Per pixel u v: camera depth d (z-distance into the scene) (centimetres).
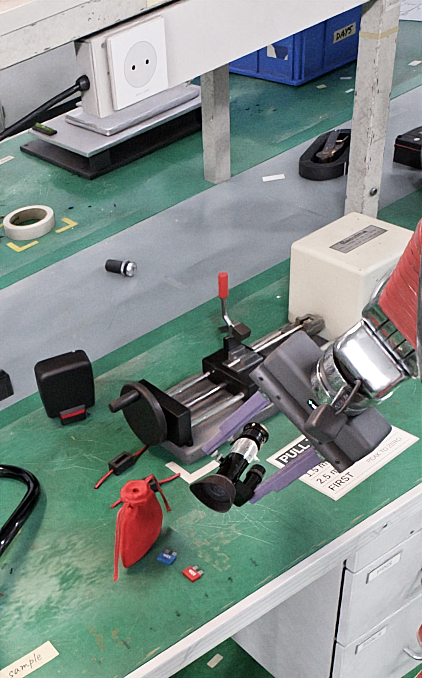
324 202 150.2
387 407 107.3
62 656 89.5
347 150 157.7
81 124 184.5
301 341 75.7
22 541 103.4
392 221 140.3
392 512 94.7
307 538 94.3
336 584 115.9
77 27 94.7
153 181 171.3
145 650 87.8
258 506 99.4
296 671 139.9
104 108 101.7
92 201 170.5
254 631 146.4
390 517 95.1
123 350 129.1
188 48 103.2
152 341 129.3
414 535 114.6
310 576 92.9
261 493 86.8
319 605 122.7
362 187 133.7
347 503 96.8
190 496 103.0
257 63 198.5
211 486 87.2
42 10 91.5
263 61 197.1
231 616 88.7
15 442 118.1
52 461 113.4
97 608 93.3
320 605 122.5
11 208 176.3
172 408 104.2
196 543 97.2
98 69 98.5
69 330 136.8
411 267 47.1
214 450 88.9
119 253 152.3
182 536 98.5
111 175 177.9
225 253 144.3
